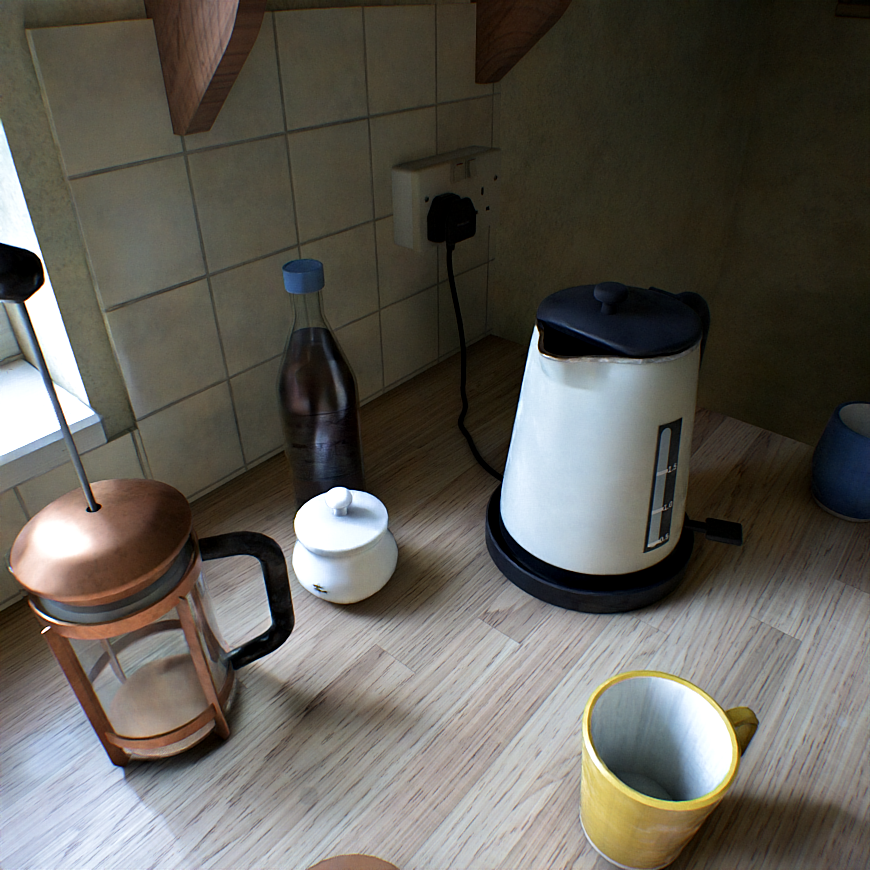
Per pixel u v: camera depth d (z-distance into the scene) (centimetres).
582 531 51.1
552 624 52.9
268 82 55.8
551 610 54.1
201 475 65.6
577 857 38.3
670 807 31.7
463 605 54.7
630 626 52.6
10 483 49.4
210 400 63.2
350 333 74.4
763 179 153.9
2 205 49.3
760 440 73.5
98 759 43.6
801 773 42.1
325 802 41.3
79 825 39.9
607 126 102.3
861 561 57.8
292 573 57.9
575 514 50.7
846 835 38.6
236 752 44.1
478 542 60.8
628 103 104.7
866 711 45.6
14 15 41.1
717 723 35.9
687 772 38.8
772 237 158.2
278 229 62.1
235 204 57.7
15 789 41.7
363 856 37.3
